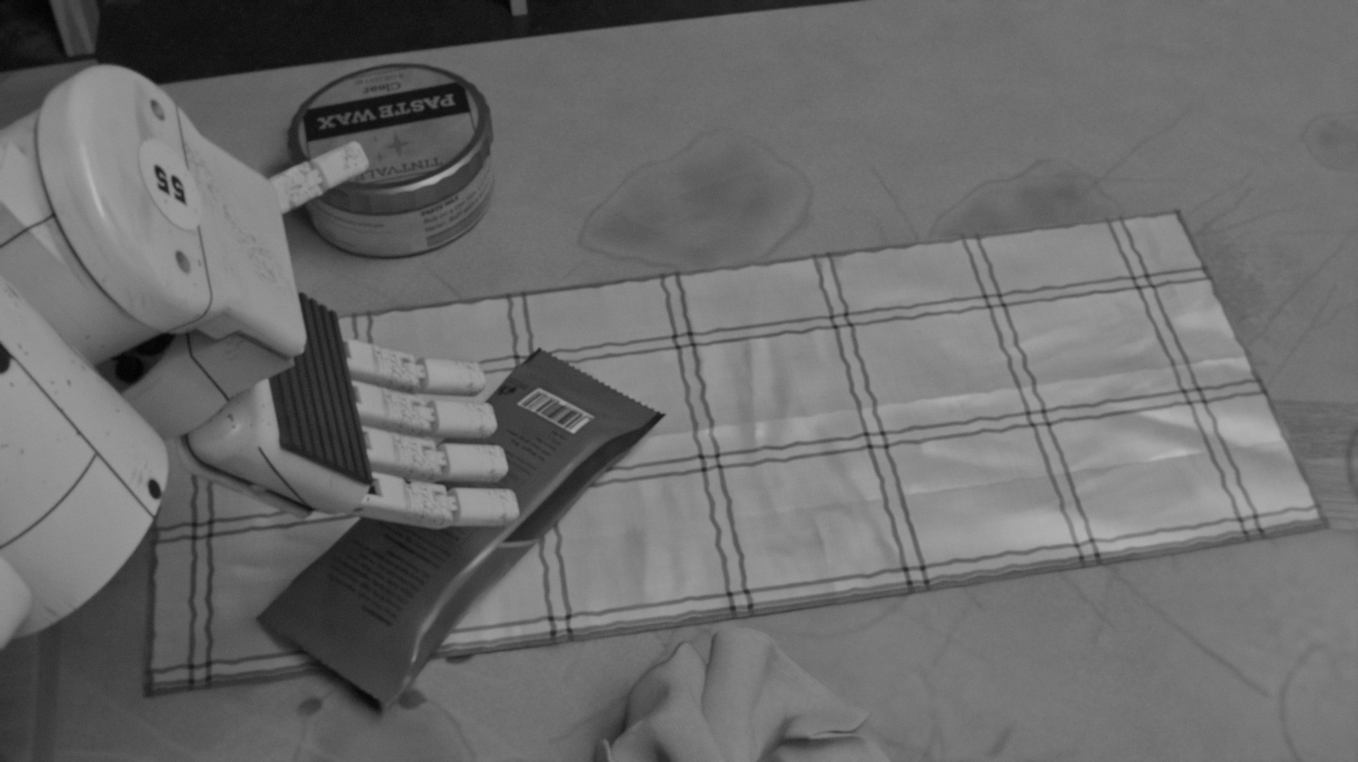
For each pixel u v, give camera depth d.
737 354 0.900
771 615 0.799
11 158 0.492
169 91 1.052
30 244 0.490
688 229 0.963
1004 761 0.747
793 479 0.847
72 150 0.490
